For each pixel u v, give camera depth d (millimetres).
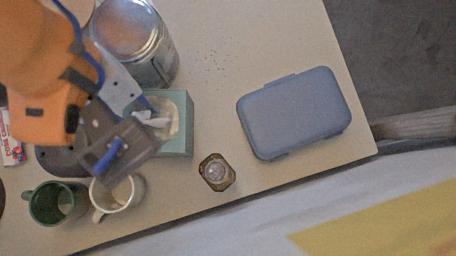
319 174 832
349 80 738
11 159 682
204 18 758
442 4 1564
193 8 761
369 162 709
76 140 559
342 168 785
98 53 373
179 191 699
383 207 253
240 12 760
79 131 562
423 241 157
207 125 721
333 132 652
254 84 735
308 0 766
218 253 283
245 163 709
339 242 199
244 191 701
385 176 421
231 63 742
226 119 723
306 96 656
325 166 710
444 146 548
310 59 745
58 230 686
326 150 715
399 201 255
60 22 320
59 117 336
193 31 753
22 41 272
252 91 663
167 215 692
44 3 587
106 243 826
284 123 647
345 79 739
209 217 634
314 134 645
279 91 657
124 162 334
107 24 539
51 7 586
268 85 665
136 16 541
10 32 260
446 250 139
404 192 287
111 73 398
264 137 643
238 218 476
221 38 751
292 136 644
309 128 646
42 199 639
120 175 335
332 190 451
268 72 740
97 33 536
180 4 762
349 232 214
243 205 655
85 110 355
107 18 540
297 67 742
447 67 1518
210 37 751
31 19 275
